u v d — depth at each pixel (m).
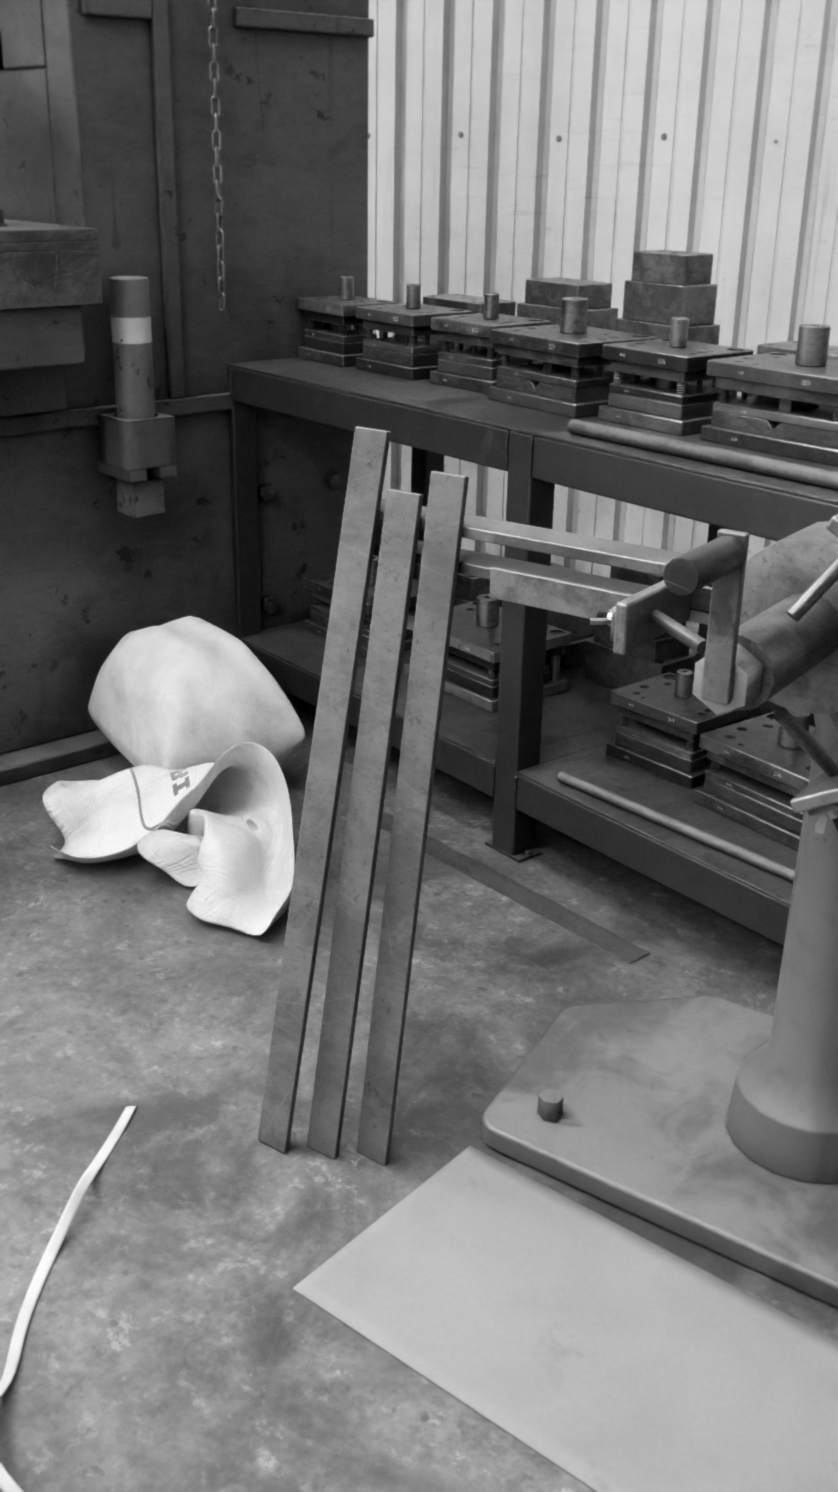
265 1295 1.365
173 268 2.401
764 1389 1.266
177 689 2.272
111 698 2.408
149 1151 1.558
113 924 2.010
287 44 2.428
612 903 2.089
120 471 2.374
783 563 1.162
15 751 2.501
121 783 2.215
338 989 1.515
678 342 1.995
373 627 1.432
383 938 1.491
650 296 2.246
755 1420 1.235
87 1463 1.188
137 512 2.404
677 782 2.121
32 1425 1.222
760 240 3.131
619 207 3.250
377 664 1.435
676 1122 1.571
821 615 1.128
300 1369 1.283
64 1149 1.559
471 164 3.377
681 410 1.952
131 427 2.331
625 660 2.461
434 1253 1.416
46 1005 1.819
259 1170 1.532
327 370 2.480
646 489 1.821
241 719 2.310
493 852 2.235
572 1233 1.446
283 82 2.445
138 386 2.334
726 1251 1.415
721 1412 1.243
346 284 2.545
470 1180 1.518
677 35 3.071
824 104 2.997
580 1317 1.341
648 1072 1.656
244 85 2.399
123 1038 1.754
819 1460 1.198
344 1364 1.289
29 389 2.251
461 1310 1.347
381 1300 1.357
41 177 2.356
